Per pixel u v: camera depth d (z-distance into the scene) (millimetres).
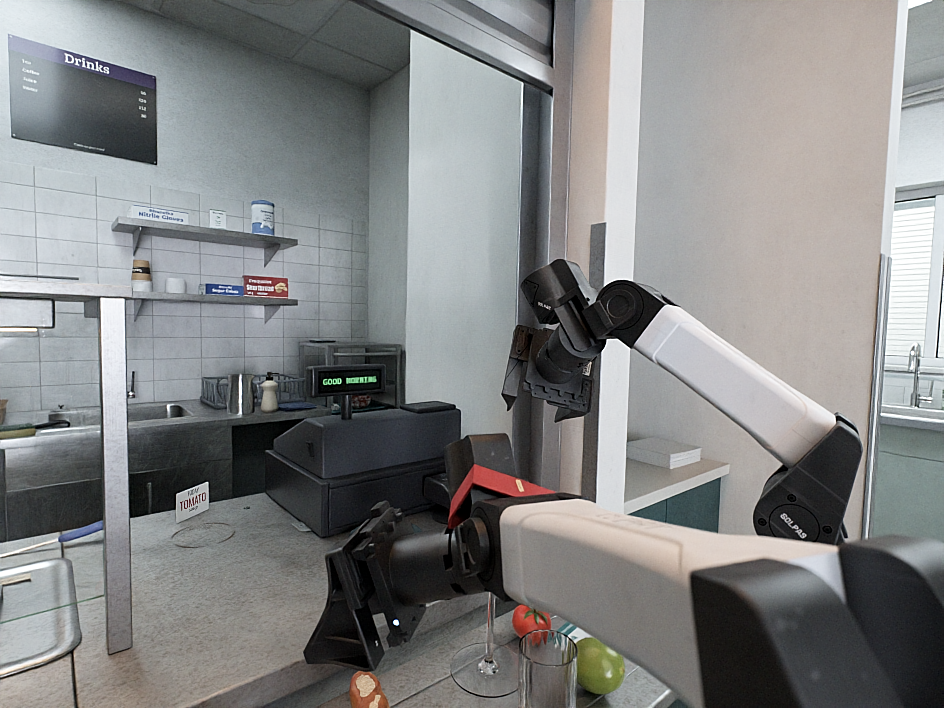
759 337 1413
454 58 1239
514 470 415
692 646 165
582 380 689
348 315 3015
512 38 874
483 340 1181
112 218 2248
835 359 1278
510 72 871
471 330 1213
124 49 2244
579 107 957
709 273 1514
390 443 1065
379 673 696
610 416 967
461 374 1246
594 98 931
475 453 412
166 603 722
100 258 2229
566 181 971
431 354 1341
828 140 1279
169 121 2371
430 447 1134
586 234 952
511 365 686
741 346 1449
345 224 2968
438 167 1298
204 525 999
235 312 2604
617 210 941
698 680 162
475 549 342
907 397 2860
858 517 1250
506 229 1115
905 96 2799
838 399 1275
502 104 1115
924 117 2785
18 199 2045
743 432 1451
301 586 777
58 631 648
